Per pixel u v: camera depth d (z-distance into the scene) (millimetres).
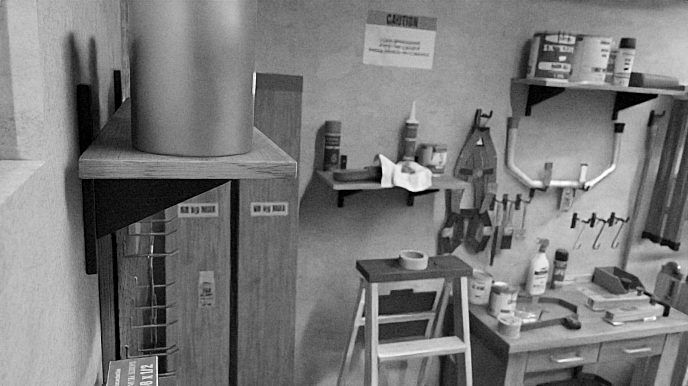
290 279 2035
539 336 2056
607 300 2332
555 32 2051
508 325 2009
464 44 2143
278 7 1873
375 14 1989
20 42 389
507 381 2073
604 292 2541
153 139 521
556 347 2055
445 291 2071
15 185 337
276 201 1968
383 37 2022
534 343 2011
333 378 2363
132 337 1022
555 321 2154
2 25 382
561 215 2542
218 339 1979
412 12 2037
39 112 404
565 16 2260
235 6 510
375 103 2086
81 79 591
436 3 2059
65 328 484
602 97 2436
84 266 600
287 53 1925
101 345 748
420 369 2311
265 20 1871
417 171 1954
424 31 2069
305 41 1935
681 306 2594
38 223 385
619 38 2381
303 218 2115
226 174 523
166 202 625
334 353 2330
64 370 477
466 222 2374
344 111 2053
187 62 499
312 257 2173
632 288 2587
